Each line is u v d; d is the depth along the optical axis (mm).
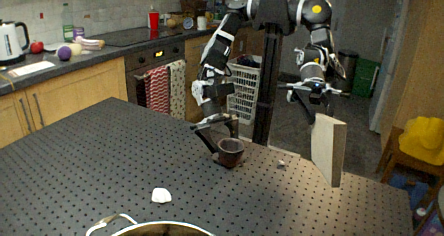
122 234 415
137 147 807
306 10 805
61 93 1100
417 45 1496
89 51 1297
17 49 1098
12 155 703
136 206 584
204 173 713
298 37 3892
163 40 1612
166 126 938
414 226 1311
